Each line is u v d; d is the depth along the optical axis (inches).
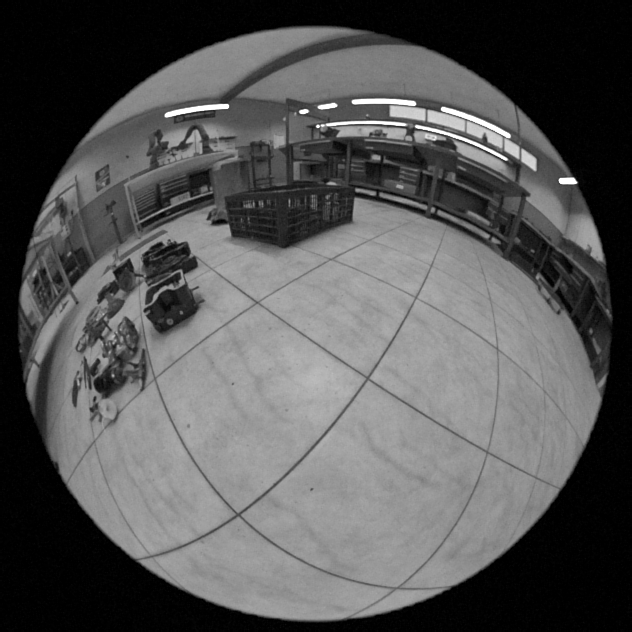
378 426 8.92
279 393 10.40
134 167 50.46
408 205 86.64
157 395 9.15
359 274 20.06
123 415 7.10
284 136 144.22
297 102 50.87
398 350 12.70
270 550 3.43
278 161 167.81
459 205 109.90
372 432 8.69
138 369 9.72
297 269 20.52
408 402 9.82
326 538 4.27
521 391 8.39
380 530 4.34
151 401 8.71
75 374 6.90
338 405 9.93
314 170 187.49
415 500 5.35
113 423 6.19
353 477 6.92
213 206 77.71
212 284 18.66
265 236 25.86
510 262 42.00
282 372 11.43
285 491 6.34
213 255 24.66
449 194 110.23
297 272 20.04
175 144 67.46
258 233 26.34
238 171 49.90
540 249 56.92
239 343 12.96
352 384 10.89
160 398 9.05
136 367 10.06
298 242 26.75
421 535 3.34
